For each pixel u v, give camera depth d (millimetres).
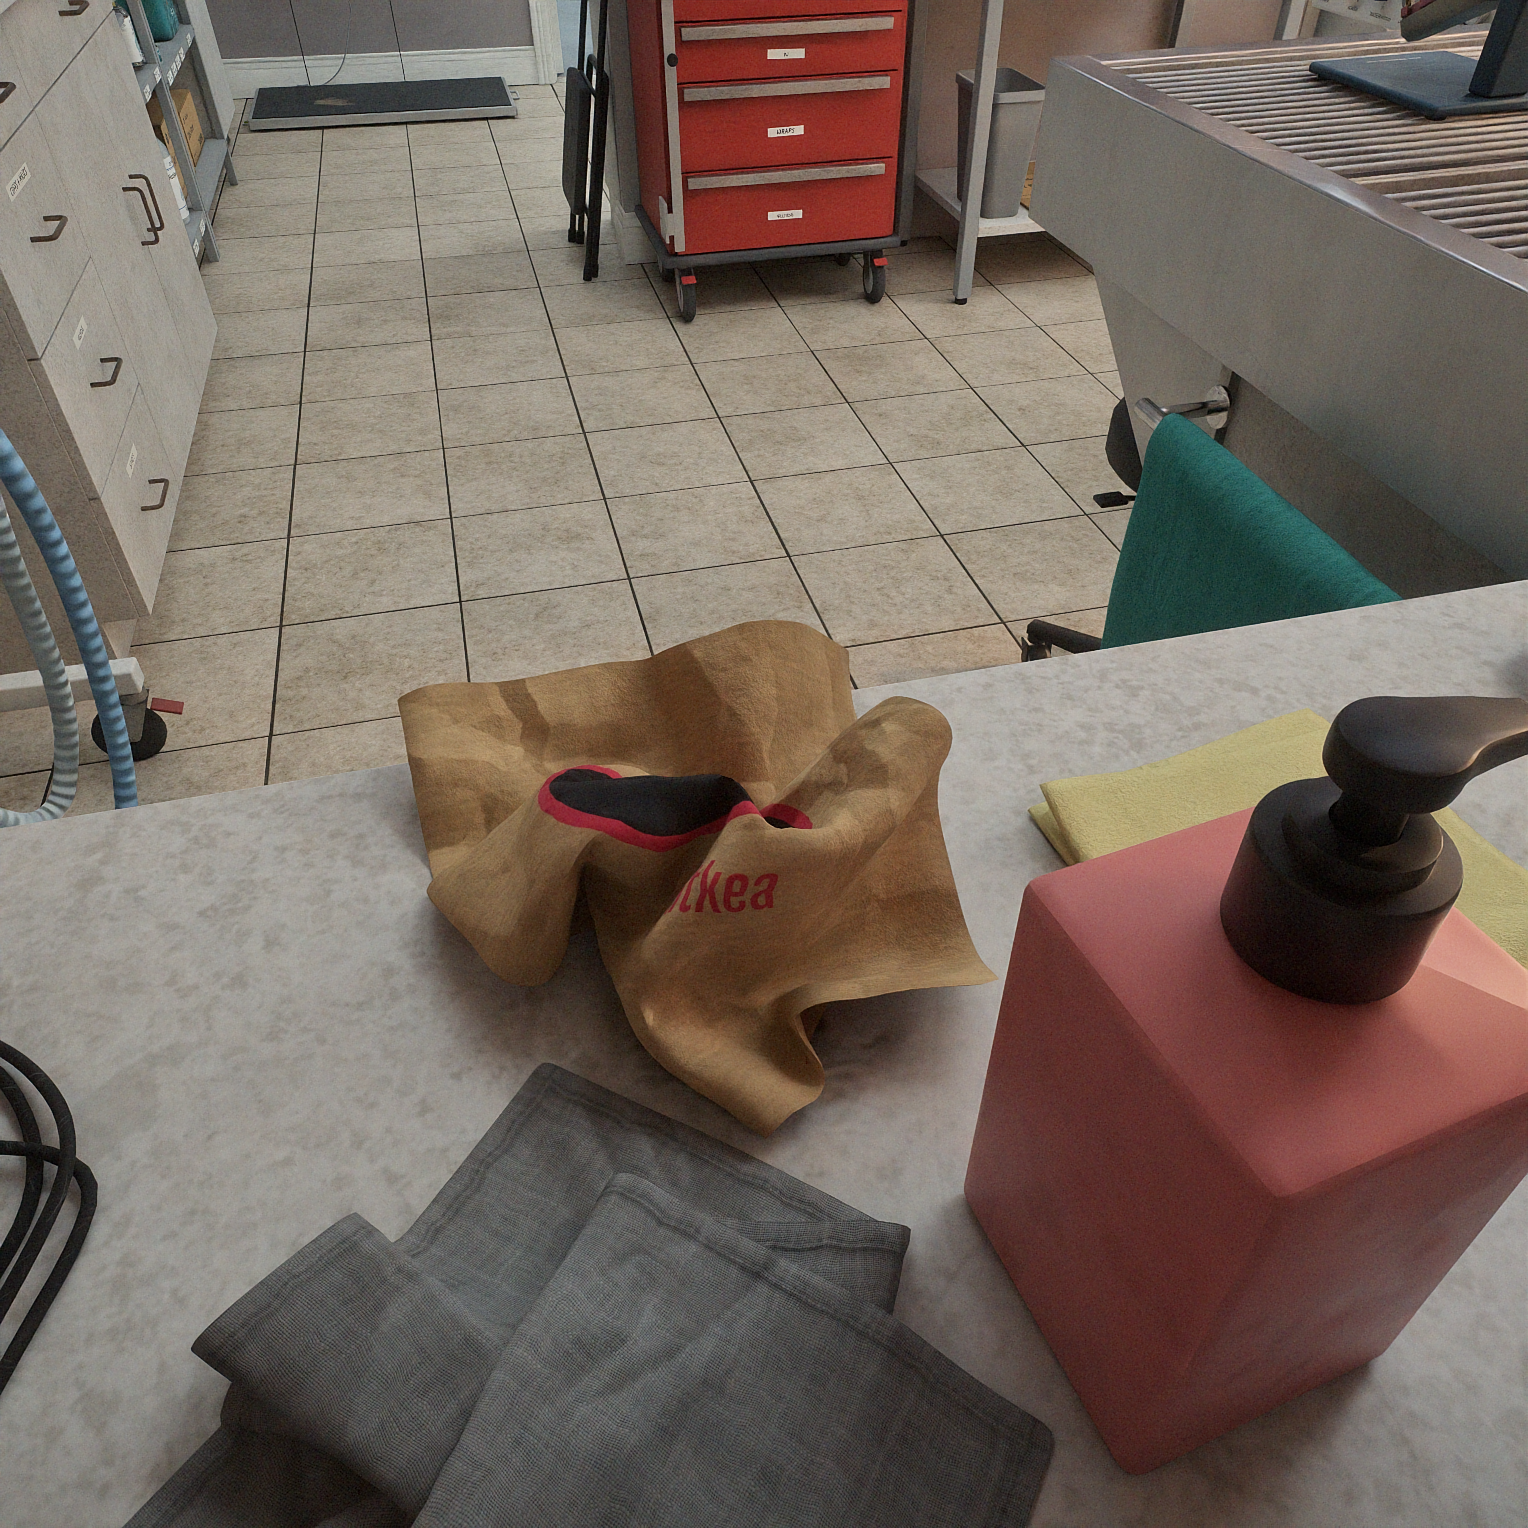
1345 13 1796
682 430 2670
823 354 2988
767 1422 270
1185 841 249
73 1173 325
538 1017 369
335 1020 368
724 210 2973
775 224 3026
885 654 2027
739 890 330
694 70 2758
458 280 3379
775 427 2681
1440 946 223
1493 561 833
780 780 433
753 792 424
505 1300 299
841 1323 286
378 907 403
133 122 2409
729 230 3007
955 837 428
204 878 414
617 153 3342
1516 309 784
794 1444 267
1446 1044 208
